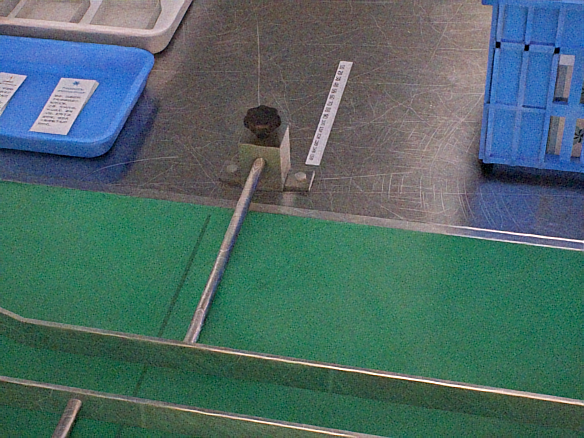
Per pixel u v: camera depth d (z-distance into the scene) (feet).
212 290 2.656
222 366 2.515
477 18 3.696
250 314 2.736
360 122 3.303
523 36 2.812
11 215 3.050
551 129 3.025
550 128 3.024
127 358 2.575
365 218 2.982
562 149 3.014
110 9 3.811
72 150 3.198
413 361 2.601
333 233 2.939
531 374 2.557
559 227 2.928
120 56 3.485
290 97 3.412
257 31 3.696
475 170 3.116
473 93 3.386
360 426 2.469
